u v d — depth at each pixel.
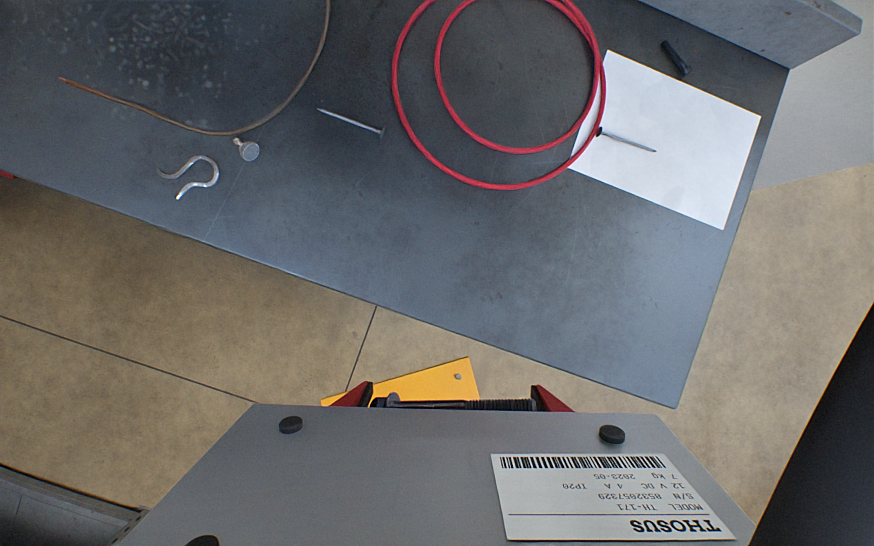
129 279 1.209
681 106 0.399
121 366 1.208
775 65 0.408
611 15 0.393
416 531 0.071
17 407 1.184
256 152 0.361
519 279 0.386
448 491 0.081
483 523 0.073
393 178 0.377
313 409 0.113
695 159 0.400
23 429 1.185
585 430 0.101
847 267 1.402
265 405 0.115
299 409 0.113
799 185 1.386
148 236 1.214
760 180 0.677
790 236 1.383
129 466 1.210
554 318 0.389
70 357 1.196
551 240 0.389
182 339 1.222
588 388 1.325
